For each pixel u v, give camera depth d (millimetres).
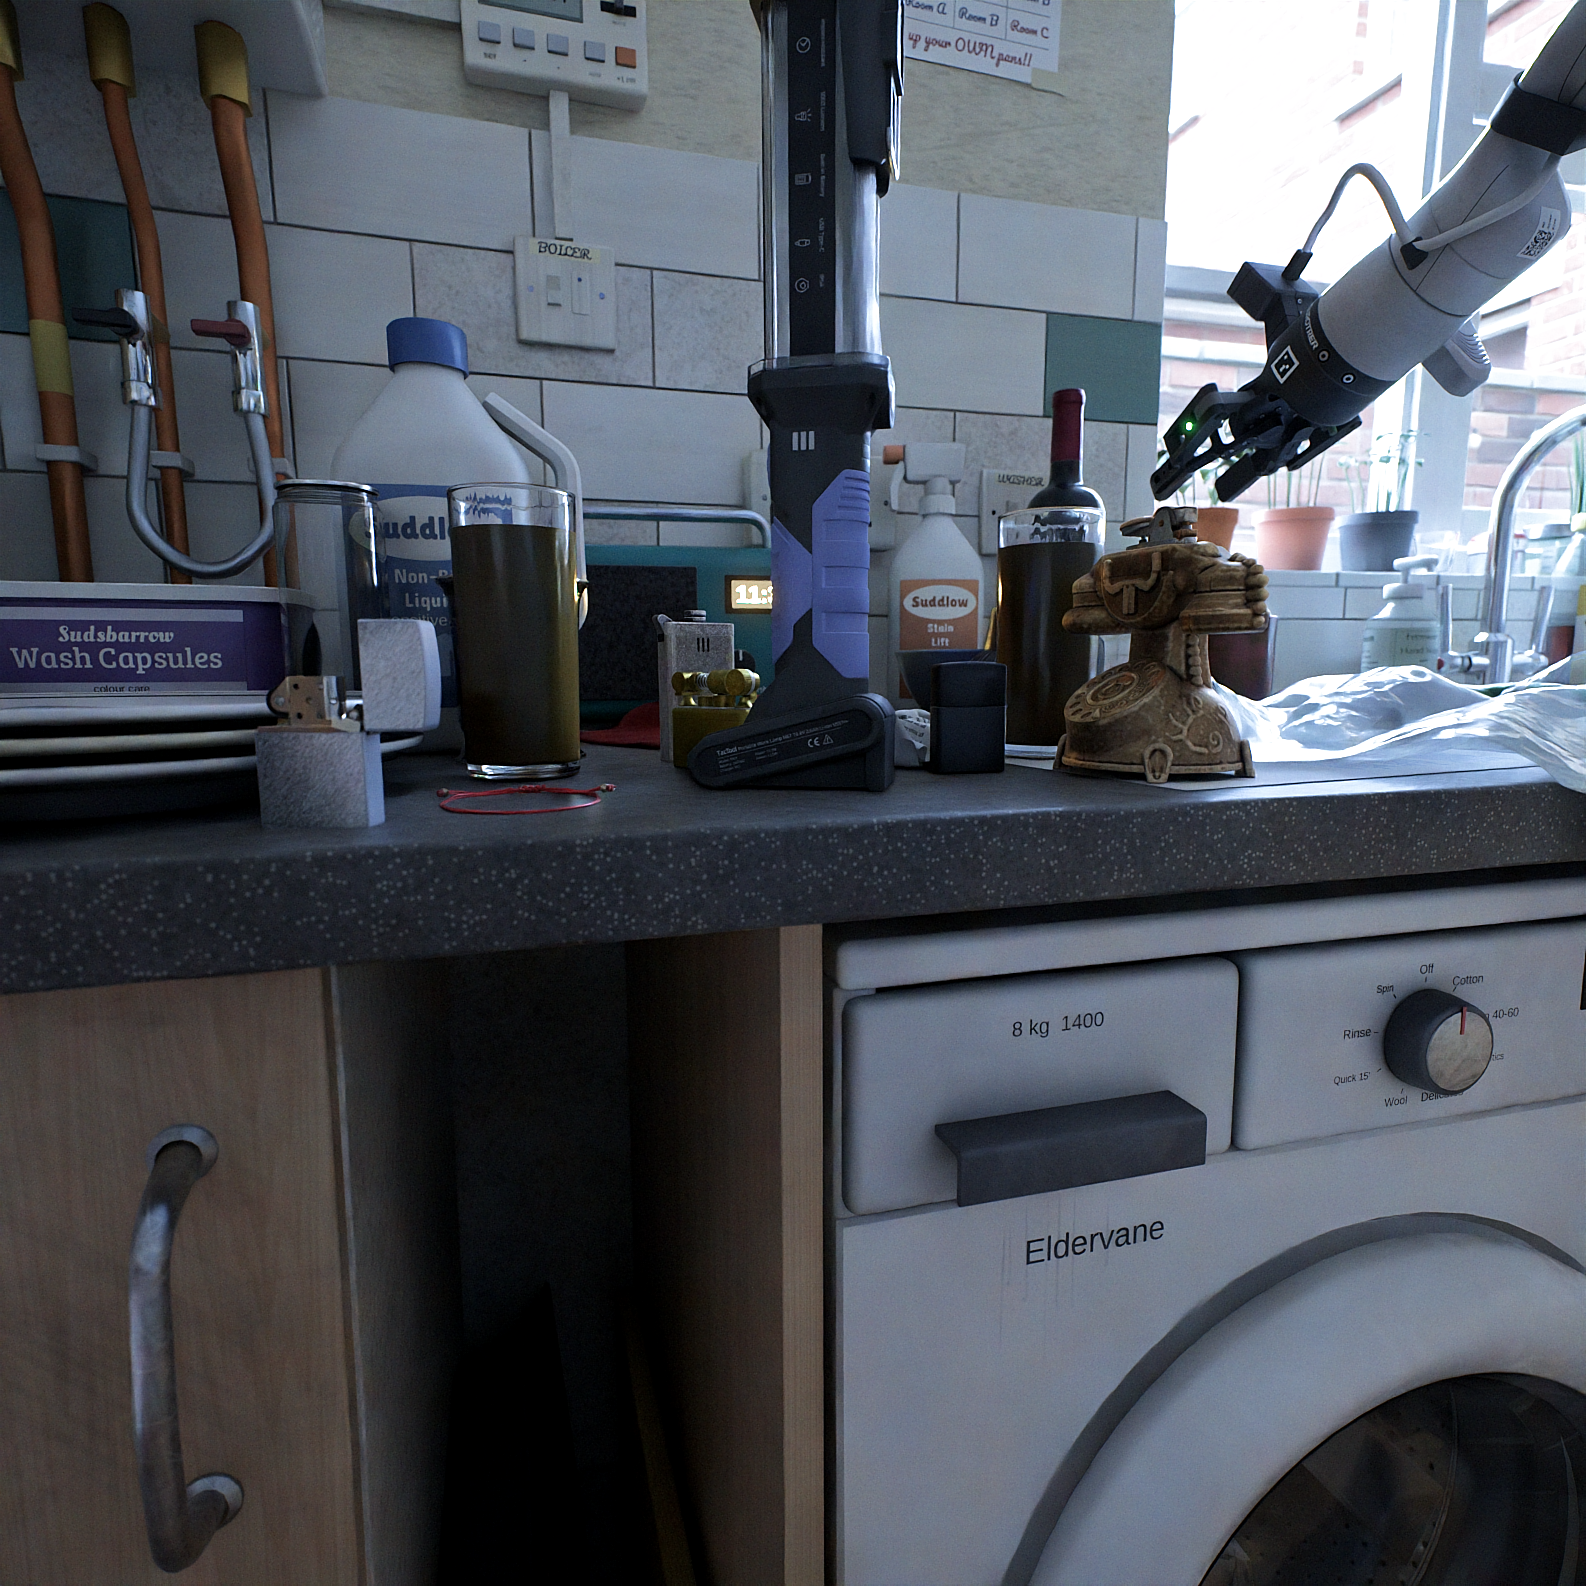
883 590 976
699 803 393
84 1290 324
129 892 285
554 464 645
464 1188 907
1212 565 432
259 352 728
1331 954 474
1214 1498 439
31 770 301
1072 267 992
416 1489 527
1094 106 986
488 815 364
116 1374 330
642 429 890
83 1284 324
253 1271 339
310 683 333
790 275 408
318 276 803
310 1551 357
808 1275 404
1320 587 1129
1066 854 375
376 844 306
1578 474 1360
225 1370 340
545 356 859
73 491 744
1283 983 466
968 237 956
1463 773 482
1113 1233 463
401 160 810
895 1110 414
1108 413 1024
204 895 291
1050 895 375
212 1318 337
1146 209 1016
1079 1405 469
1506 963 506
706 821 347
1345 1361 455
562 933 323
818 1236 403
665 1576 594
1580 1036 528
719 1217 526
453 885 311
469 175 825
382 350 822
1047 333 993
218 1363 339
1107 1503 449
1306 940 473
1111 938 439
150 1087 322
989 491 986
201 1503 332
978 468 990
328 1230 344
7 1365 321
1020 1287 451
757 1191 437
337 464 600
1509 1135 530
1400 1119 499
